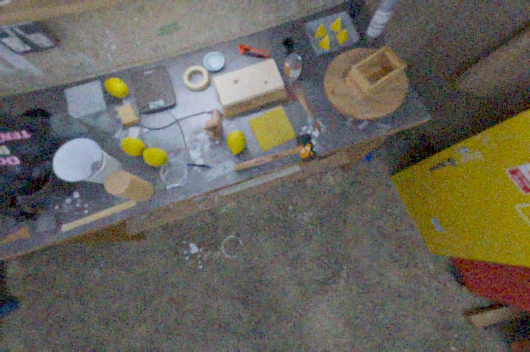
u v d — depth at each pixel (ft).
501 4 4.029
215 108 2.981
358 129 3.039
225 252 5.440
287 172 5.146
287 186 5.819
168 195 2.896
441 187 4.276
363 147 4.451
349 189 5.735
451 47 4.853
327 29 3.490
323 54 3.375
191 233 5.593
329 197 5.700
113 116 3.238
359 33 3.455
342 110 2.961
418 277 5.148
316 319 4.994
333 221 5.537
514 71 3.758
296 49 3.430
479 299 5.014
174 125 3.166
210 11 3.062
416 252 5.285
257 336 4.952
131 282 5.350
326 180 5.821
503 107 4.064
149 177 2.972
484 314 4.802
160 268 5.404
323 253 5.348
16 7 1.834
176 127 3.156
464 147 3.622
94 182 2.982
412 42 5.181
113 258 5.512
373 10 3.970
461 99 4.946
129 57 3.306
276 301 5.115
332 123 3.079
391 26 4.478
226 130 3.114
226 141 3.070
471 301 5.007
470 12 4.421
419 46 5.418
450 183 4.070
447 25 4.822
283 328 4.972
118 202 2.897
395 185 5.678
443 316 4.946
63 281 5.428
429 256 5.255
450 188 4.103
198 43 3.424
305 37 3.481
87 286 5.373
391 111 2.927
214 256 5.425
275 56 3.413
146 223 4.982
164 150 3.069
